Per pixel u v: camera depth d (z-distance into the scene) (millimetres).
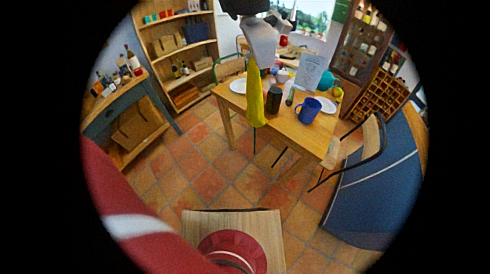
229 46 1830
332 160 670
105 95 459
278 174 1066
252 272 141
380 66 867
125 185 53
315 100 434
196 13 825
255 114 418
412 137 299
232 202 898
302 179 1031
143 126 929
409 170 256
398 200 247
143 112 864
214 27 1121
